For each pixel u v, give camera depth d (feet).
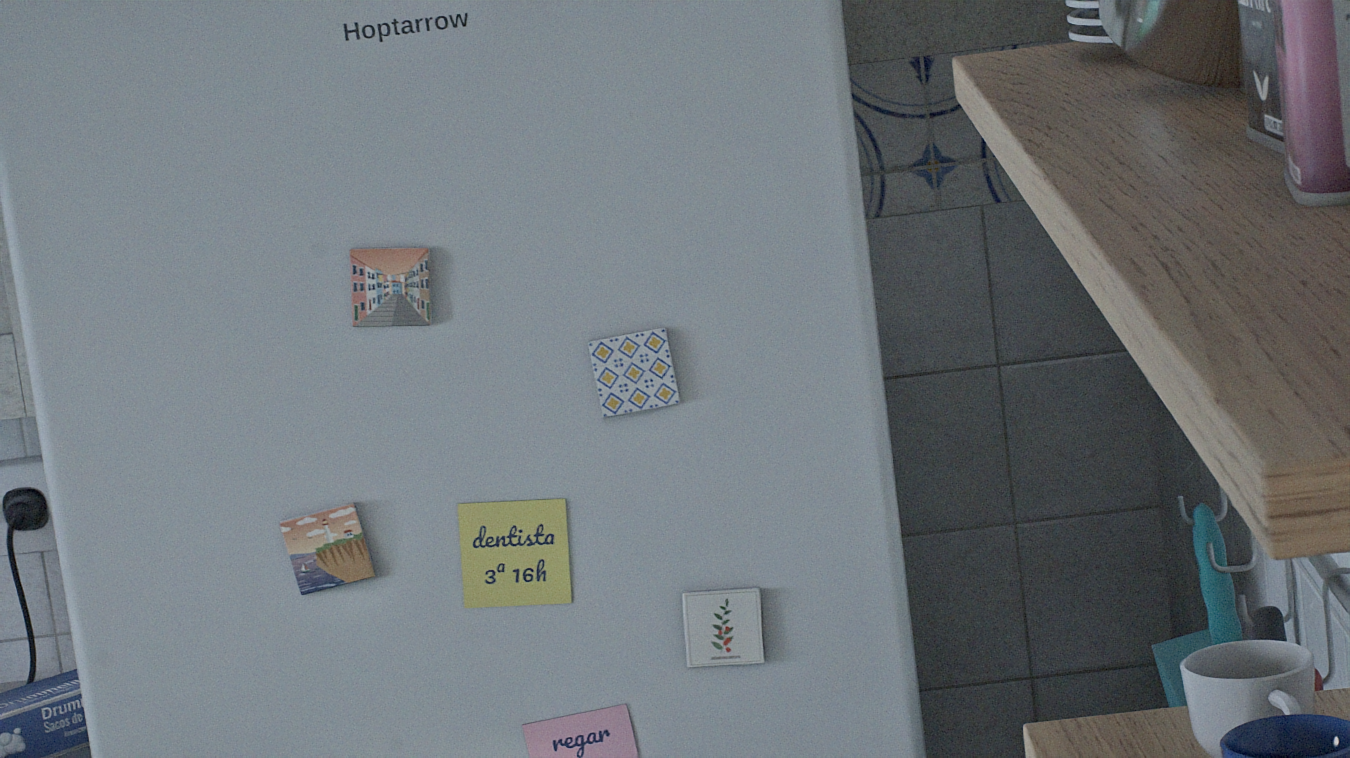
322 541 7.274
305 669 7.358
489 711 7.375
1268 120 3.670
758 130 7.108
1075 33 4.757
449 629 7.337
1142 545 9.592
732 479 7.263
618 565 7.305
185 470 7.268
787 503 7.273
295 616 7.334
